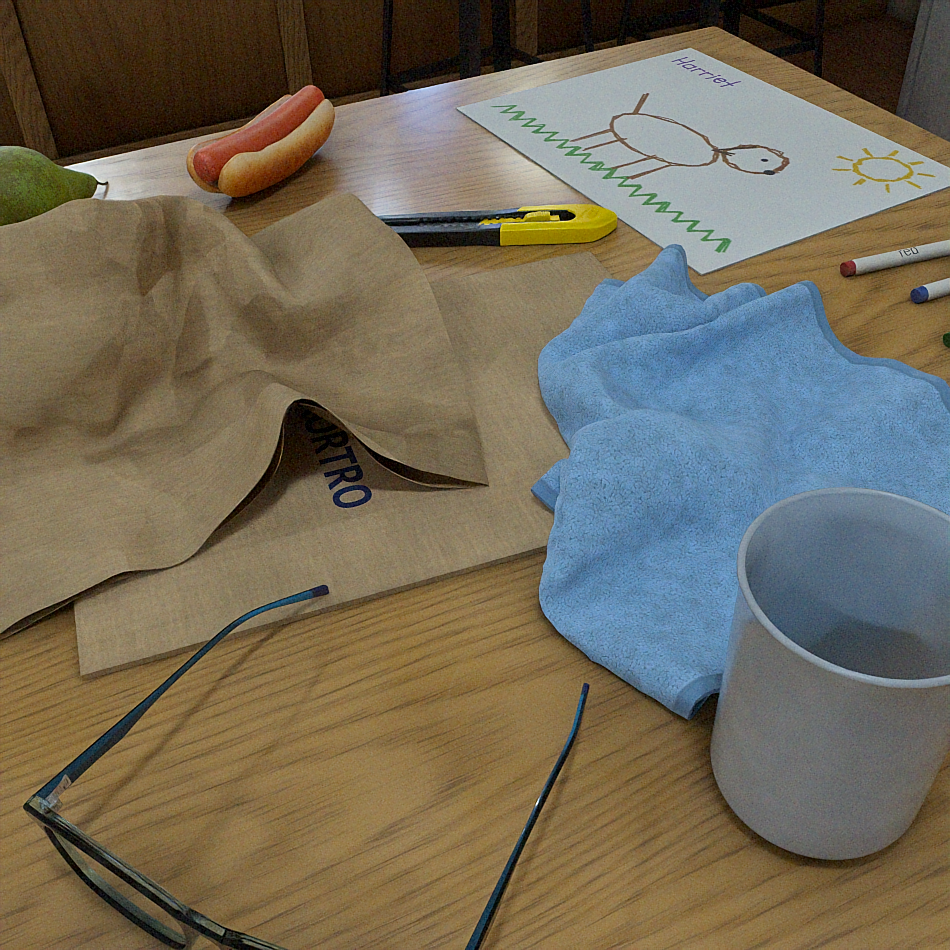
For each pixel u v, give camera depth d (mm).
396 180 683
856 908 312
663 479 405
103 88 2277
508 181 676
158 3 2225
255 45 2367
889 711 265
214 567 422
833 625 342
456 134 733
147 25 2241
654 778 347
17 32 2131
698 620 384
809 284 516
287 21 2359
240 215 654
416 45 2535
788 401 490
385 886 322
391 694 376
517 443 474
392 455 439
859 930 307
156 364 484
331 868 327
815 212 631
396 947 308
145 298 468
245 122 2450
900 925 307
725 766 325
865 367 502
